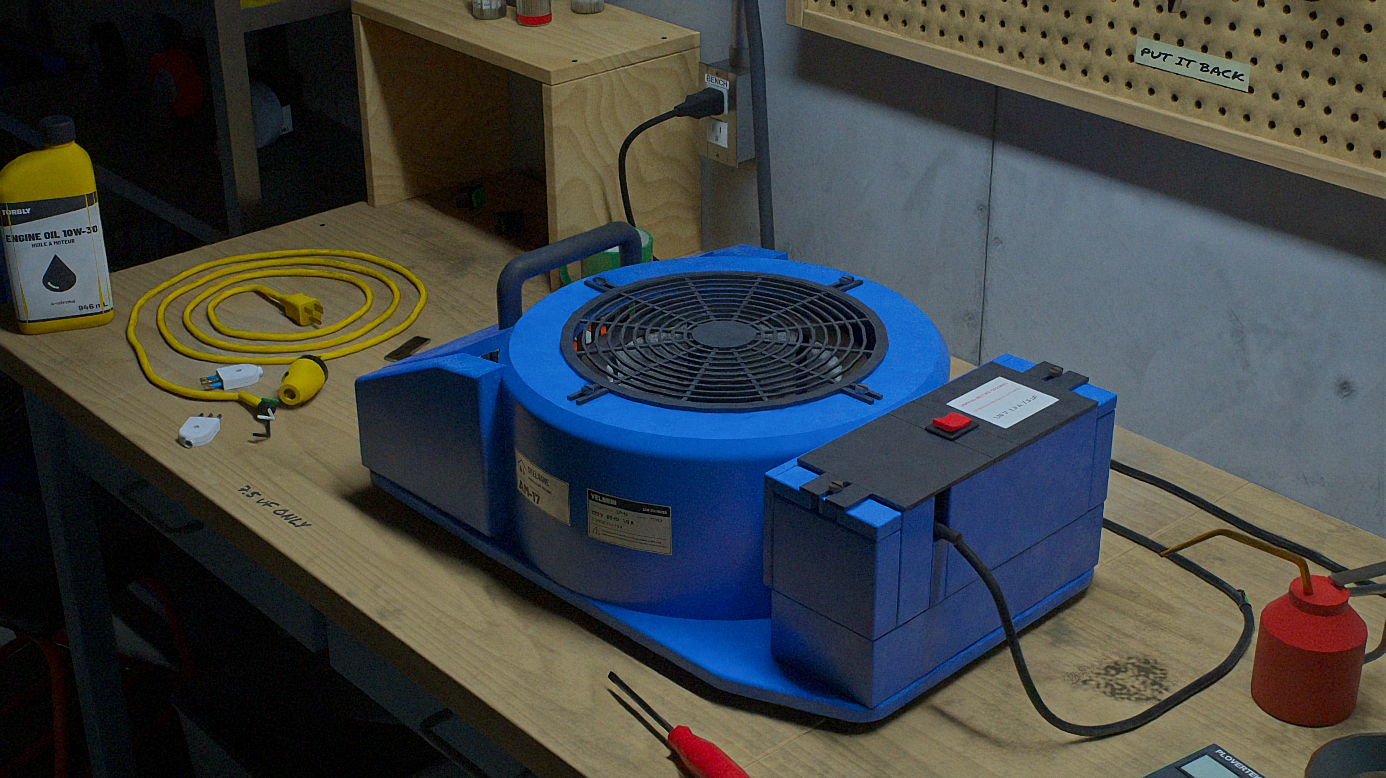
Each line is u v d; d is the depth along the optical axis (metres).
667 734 1.509
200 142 2.866
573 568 1.632
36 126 2.935
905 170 2.083
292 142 2.863
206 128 2.922
